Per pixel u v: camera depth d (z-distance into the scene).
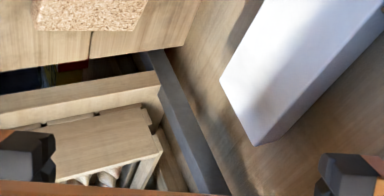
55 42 0.492
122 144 0.606
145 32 0.542
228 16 0.566
